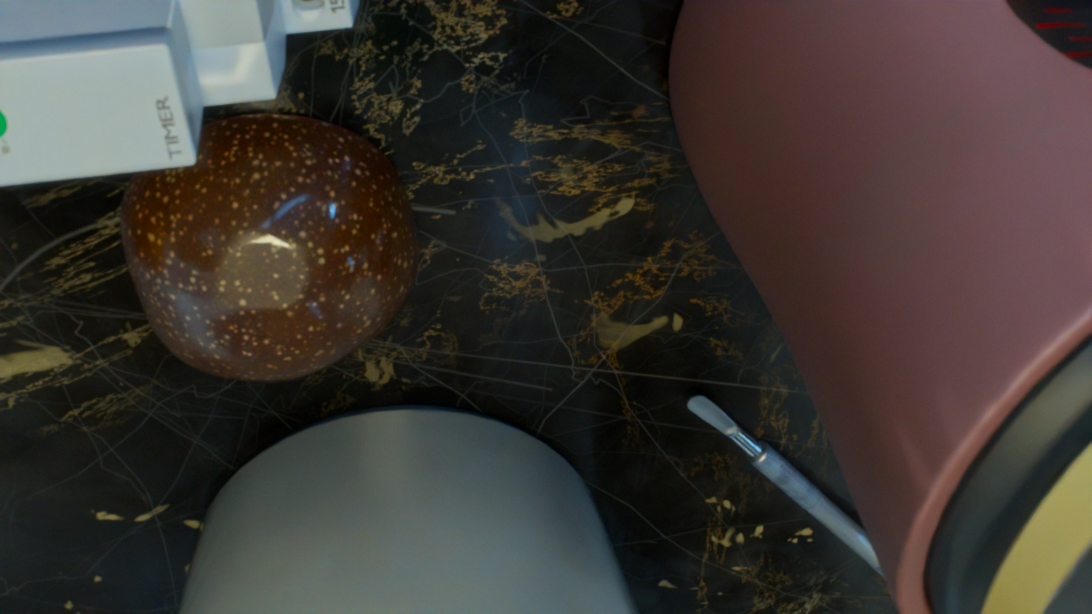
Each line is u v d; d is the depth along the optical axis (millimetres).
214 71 193
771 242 208
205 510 316
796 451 328
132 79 176
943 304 165
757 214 213
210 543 290
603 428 315
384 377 298
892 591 172
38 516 310
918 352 165
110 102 177
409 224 265
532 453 302
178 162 184
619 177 273
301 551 265
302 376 267
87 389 289
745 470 330
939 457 157
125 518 314
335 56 249
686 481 330
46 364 284
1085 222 158
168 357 287
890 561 169
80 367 285
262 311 247
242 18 189
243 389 295
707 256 288
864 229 183
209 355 256
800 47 209
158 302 253
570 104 261
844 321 182
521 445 301
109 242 267
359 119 257
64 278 271
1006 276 159
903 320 170
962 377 157
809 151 199
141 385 290
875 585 364
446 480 279
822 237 192
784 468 324
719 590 357
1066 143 168
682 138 250
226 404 297
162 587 330
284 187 245
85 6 182
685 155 255
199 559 292
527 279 286
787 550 350
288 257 245
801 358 201
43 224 263
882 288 176
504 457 293
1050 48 183
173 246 246
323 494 278
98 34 176
